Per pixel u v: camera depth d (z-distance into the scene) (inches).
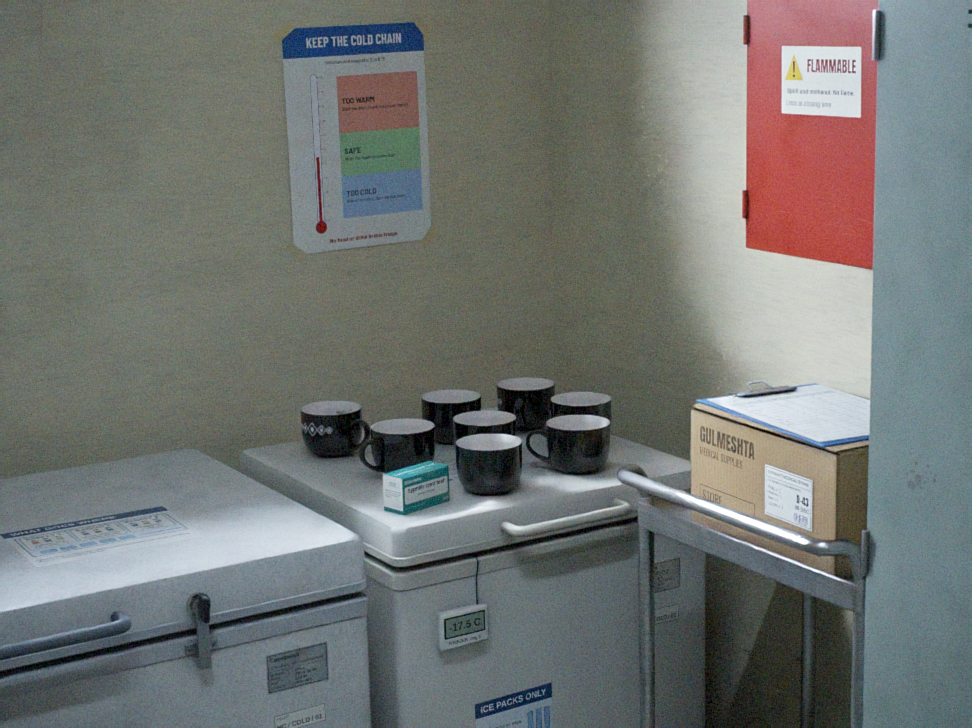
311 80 130.78
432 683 111.86
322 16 130.49
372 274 136.27
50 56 120.32
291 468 122.75
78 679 96.44
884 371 88.21
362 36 132.40
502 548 113.87
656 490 105.61
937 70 82.67
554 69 141.14
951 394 84.58
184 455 123.75
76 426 125.64
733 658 131.35
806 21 103.90
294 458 125.33
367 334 136.90
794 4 104.58
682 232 129.92
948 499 85.64
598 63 136.02
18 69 119.31
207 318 129.60
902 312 86.63
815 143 104.60
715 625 132.69
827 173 104.06
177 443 129.97
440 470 113.15
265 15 128.10
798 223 106.76
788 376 122.01
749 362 125.36
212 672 100.80
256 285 131.24
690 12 125.87
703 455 107.65
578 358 143.57
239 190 129.27
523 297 144.01
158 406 128.69
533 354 145.46
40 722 95.76
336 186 133.29
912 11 83.52
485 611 112.34
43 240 122.16
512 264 142.92
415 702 111.41
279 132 130.19
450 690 112.69
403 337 138.65
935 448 85.93
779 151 107.37
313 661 104.20
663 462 122.06
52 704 95.96
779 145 107.30
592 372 142.14
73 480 118.10
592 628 117.99
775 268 121.70
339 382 136.29
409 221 137.12
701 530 106.21
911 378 86.69
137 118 124.28
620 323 138.00
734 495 105.44
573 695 118.07
